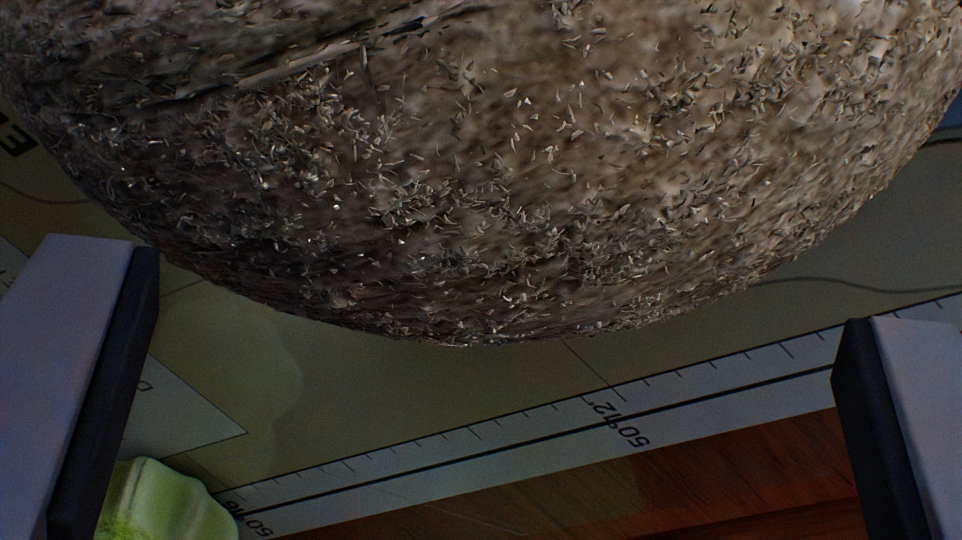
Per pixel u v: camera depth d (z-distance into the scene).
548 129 0.154
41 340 0.127
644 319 0.187
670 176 0.159
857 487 0.134
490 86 0.152
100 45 0.174
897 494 0.125
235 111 0.164
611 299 0.177
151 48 0.168
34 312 0.130
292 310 0.199
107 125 0.180
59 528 0.114
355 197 0.165
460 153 0.158
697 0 0.147
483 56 0.151
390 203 0.164
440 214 0.164
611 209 0.161
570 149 0.156
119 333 0.130
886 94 0.163
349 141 0.160
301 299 0.191
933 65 0.165
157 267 0.140
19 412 0.120
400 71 0.153
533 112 0.153
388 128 0.157
